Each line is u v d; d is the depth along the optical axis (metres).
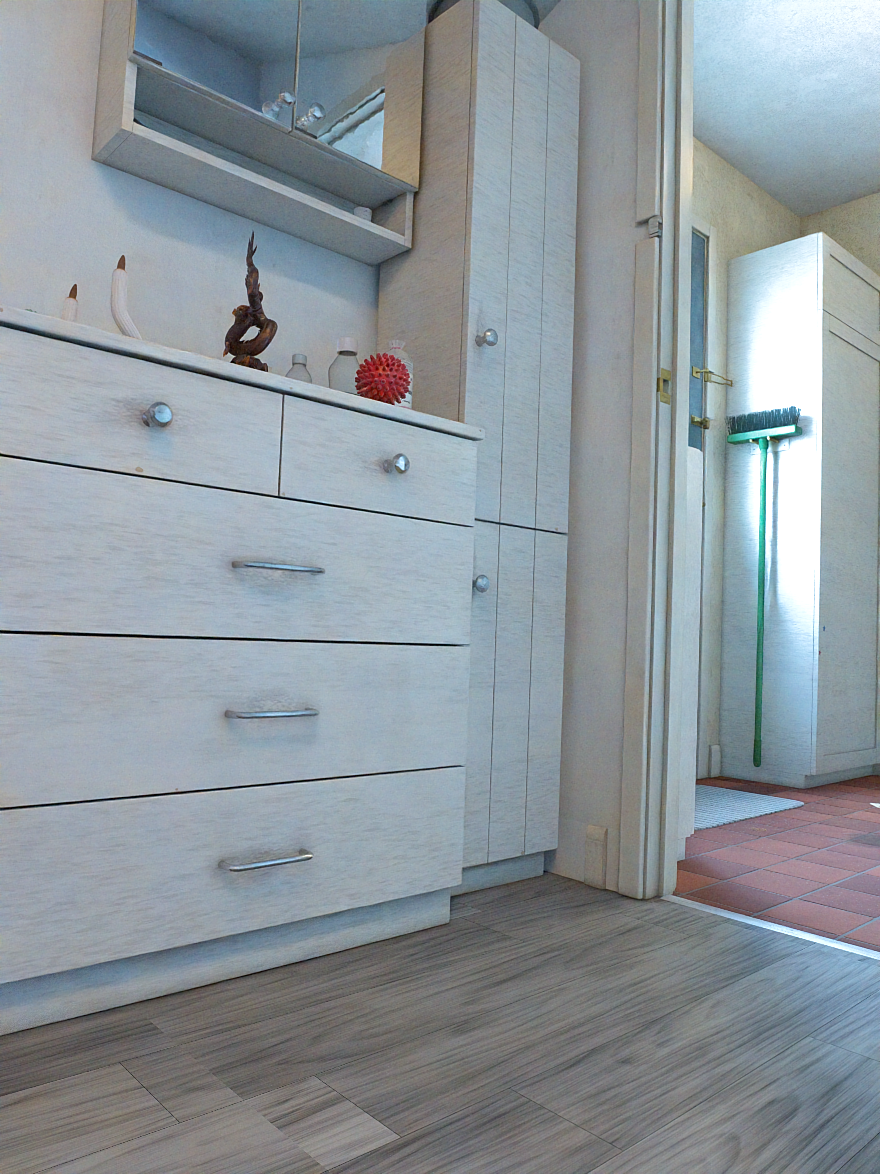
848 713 3.208
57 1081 0.908
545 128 1.776
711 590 3.264
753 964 1.331
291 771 1.239
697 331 3.220
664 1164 0.804
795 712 3.070
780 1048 1.049
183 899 1.126
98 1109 0.859
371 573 1.338
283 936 1.259
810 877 1.855
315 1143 0.819
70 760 1.032
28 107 1.375
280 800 1.226
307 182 1.716
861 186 3.511
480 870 1.683
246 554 1.194
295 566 1.206
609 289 1.806
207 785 1.151
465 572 1.472
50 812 1.016
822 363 3.072
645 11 1.755
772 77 2.855
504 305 1.688
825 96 2.939
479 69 1.648
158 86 1.416
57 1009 1.044
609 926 1.493
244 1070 0.953
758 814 2.520
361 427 1.328
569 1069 0.984
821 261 3.090
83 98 1.434
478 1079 0.954
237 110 1.484
